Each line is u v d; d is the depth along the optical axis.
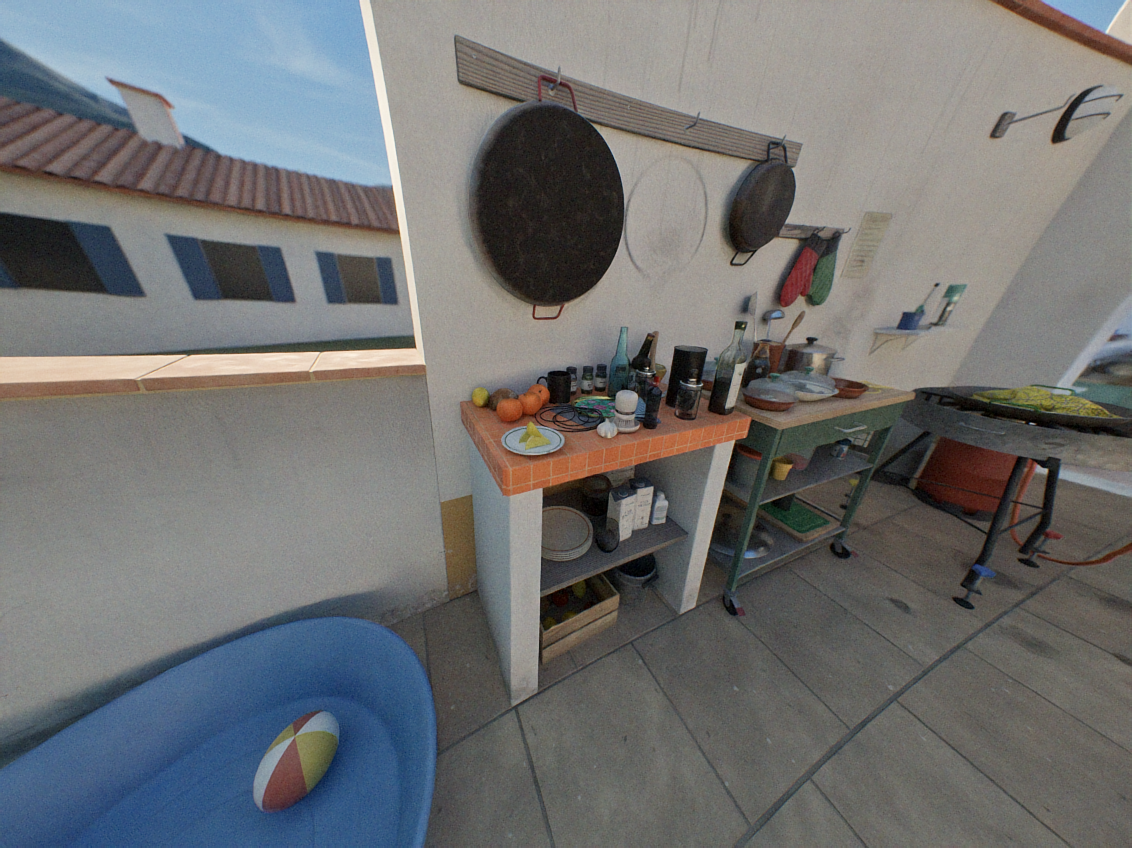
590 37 0.956
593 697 1.123
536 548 0.904
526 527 0.862
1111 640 1.503
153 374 0.817
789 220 1.519
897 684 1.245
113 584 0.920
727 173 1.294
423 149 0.871
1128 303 2.410
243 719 1.051
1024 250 2.546
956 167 1.886
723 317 1.553
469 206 0.912
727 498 1.852
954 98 1.685
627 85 1.035
